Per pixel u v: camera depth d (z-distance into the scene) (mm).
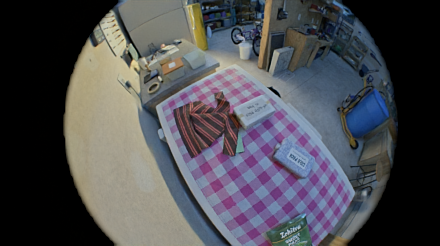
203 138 456
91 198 61
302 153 372
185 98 568
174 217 284
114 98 313
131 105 455
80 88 107
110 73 310
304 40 1300
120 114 328
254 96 548
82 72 106
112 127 251
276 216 304
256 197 345
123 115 348
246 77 618
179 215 317
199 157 424
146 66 719
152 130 583
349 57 2355
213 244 311
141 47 855
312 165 377
